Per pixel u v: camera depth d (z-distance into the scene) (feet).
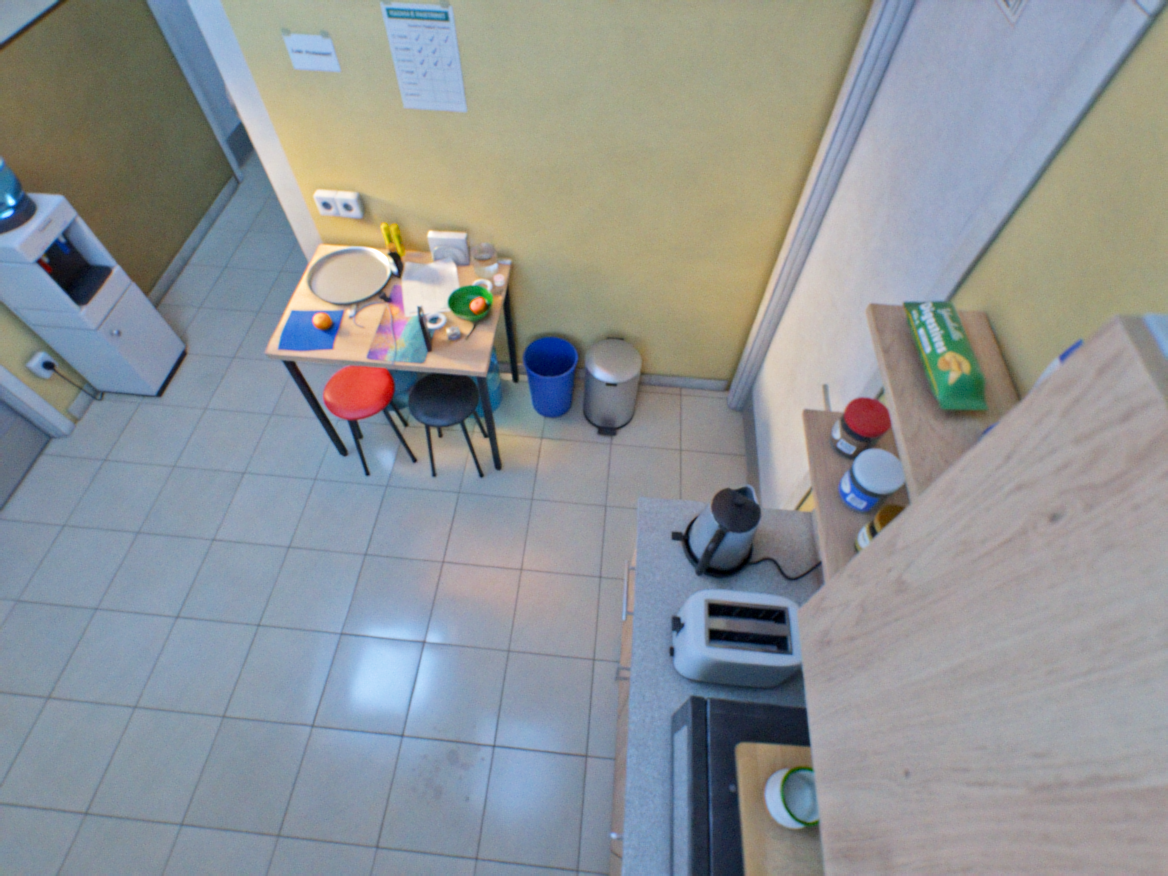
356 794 6.609
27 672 7.251
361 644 7.496
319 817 6.486
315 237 7.935
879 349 3.064
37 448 8.859
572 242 7.613
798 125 6.118
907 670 1.881
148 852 6.290
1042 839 1.289
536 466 8.963
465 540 8.289
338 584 7.916
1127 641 1.128
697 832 3.254
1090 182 2.573
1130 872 1.083
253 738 6.896
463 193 7.158
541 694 7.210
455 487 8.746
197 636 7.517
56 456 8.927
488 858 6.311
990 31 3.731
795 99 5.908
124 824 6.422
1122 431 1.179
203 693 7.153
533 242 7.670
